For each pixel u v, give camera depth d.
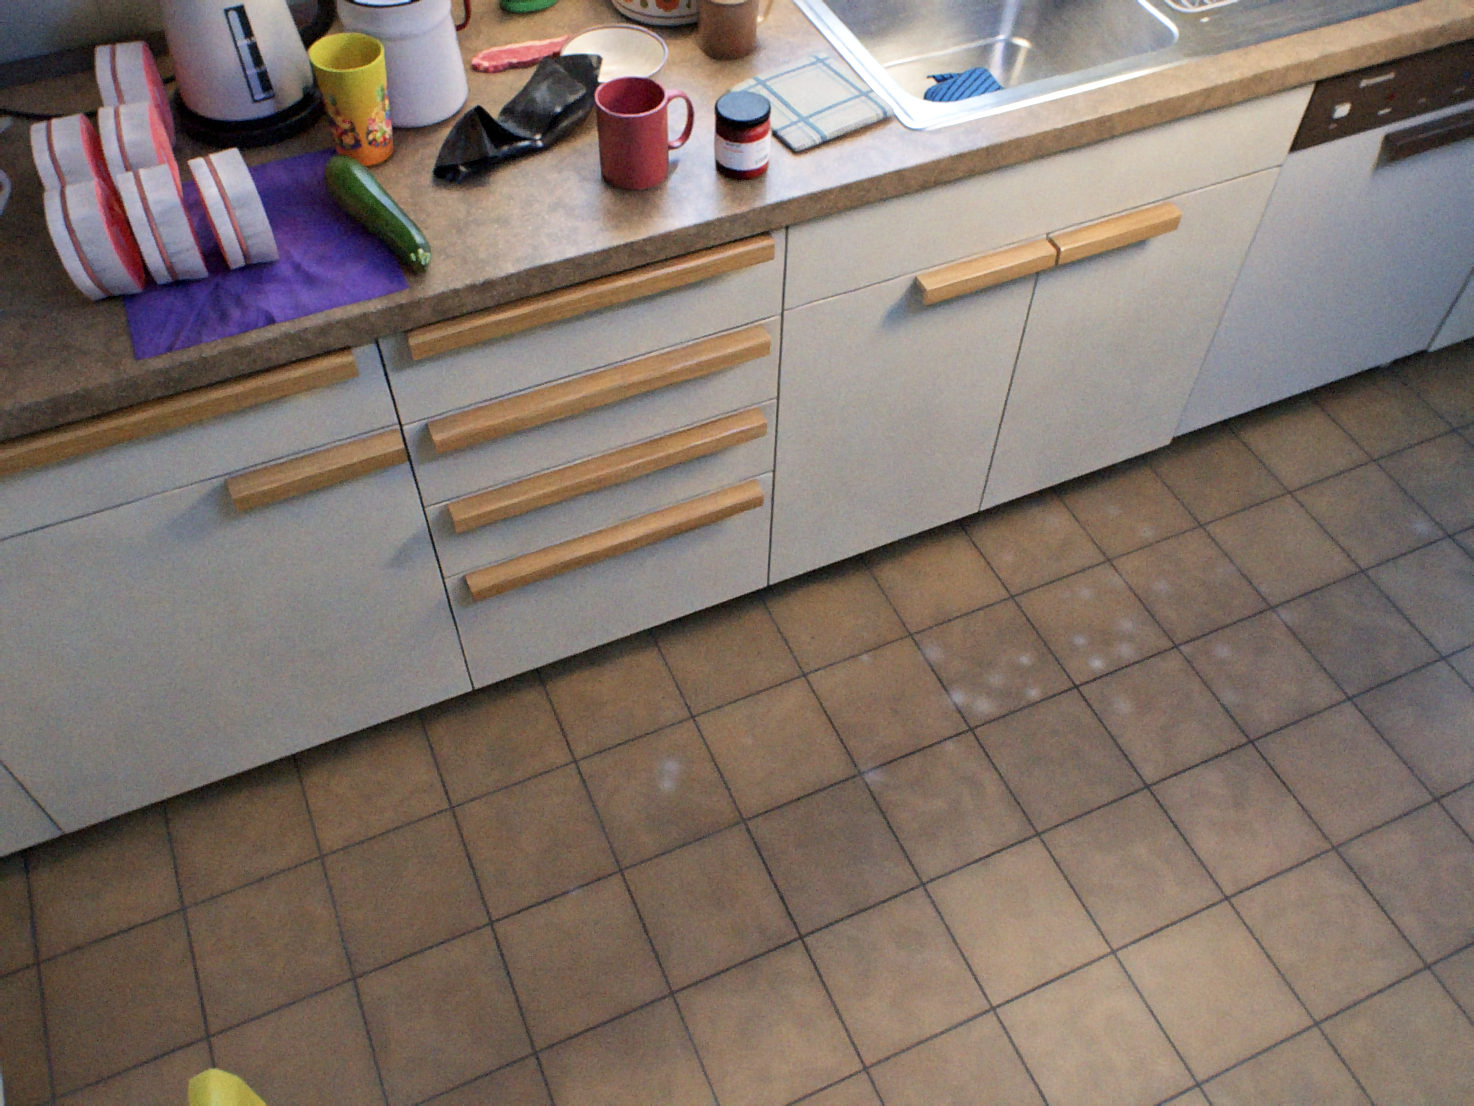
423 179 1.503
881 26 1.920
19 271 1.394
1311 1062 1.757
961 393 1.946
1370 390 2.562
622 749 2.041
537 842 1.941
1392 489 2.401
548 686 2.111
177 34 1.451
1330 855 1.945
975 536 2.318
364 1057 1.744
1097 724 2.081
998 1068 1.746
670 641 2.169
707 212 1.472
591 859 1.925
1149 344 2.061
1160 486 2.398
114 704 1.674
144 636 1.606
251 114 1.514
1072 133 1.606
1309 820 1.981
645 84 1.470
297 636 1.725
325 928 1.854
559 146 1.547
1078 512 2.356
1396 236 2.138
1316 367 2.351
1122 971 1.831
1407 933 1.871
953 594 2.238
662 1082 1.729
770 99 1.592
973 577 2.261
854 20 1.894
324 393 1.443
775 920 1.871
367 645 1.800
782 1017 1.785
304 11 1.698
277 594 1.649
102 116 1.372
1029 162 1.641
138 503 1.448
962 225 1.675
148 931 1.848
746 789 2.000
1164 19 1.742
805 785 2.006
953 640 2.178
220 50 1.455
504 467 1.651
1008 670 2.142
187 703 1.732
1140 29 1.787
